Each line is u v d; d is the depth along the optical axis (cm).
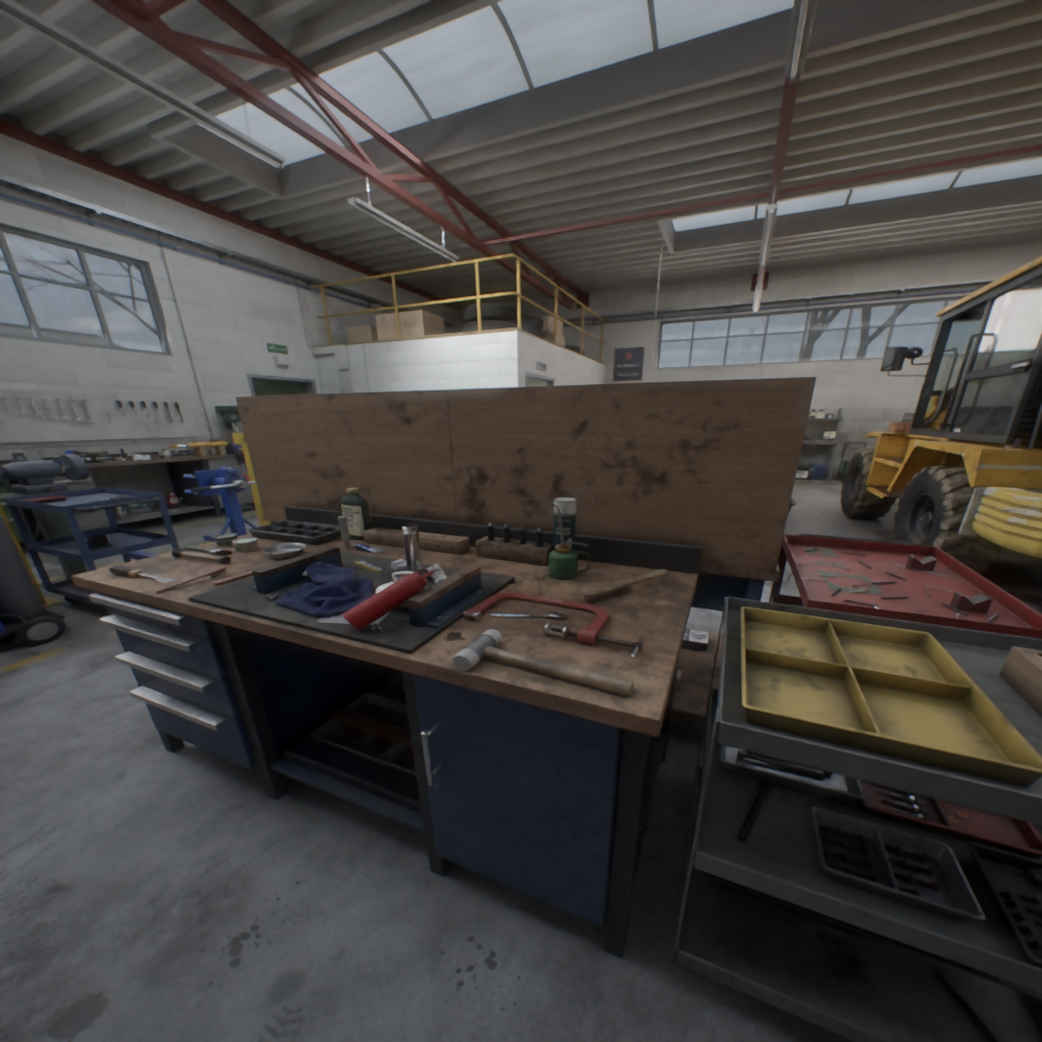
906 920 65.3
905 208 563.4
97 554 238.1
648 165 447.0
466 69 367.1
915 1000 77.5
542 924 98.9
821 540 165.0
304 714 141.3
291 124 314.8
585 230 606.8
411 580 92.2
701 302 820.5
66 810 128.4
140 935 97.1
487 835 93.1
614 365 916.1
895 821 81.3
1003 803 51.4
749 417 109.2
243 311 577.2
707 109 373.1
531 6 316.3
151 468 509.6
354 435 159.6
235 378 579.9
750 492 114.9
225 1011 84.6
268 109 299.6
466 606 99.8
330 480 171.8
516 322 620.1
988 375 278.6
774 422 107.5
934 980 80.2
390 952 93.8
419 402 144.4
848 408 788.6
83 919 100.3
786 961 83.1
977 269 669.7
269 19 281.0
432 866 109.4
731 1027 82.1
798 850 75.9
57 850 116.4
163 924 99.2
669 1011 84.3
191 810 128.2
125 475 488.6
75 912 101.7
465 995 86.8
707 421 113.2
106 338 464.7
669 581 118.4
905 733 64.6
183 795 133.4
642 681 73.3
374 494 165.4
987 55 311.1
